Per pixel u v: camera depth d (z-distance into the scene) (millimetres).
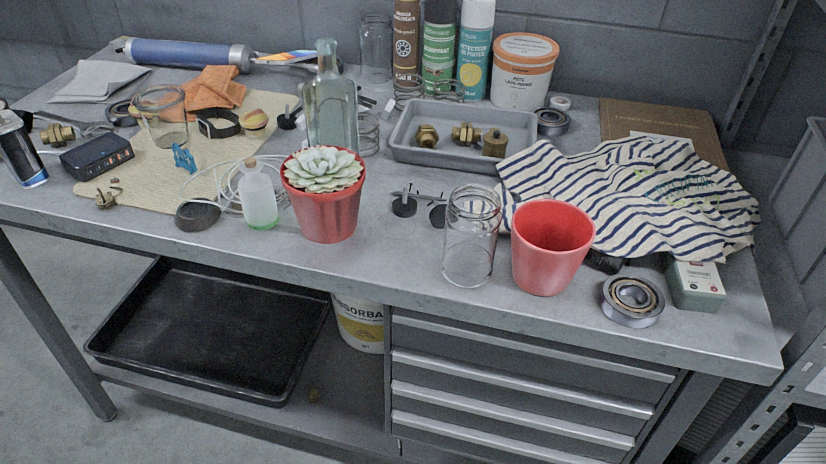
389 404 1031
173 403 1551
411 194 873
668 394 800
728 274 764
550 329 711
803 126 1076
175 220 821
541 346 785
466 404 939
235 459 1432
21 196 878
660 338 680
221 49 1177
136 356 1448
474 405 938
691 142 996
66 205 861
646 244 738
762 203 1001
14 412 1518
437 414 1009
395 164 955
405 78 1132
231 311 1569
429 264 772
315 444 1467
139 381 1396
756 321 701
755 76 1033
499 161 899
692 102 1106
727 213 851
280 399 1292
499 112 1026
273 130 1027
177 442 1464
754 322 700
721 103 1092
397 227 831
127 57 1219
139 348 1468
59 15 1387
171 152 967
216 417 1521
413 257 783
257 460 1431
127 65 1171
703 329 691
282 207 863
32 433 1473
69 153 907
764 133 1106
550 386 851
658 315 684
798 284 848
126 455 1433
